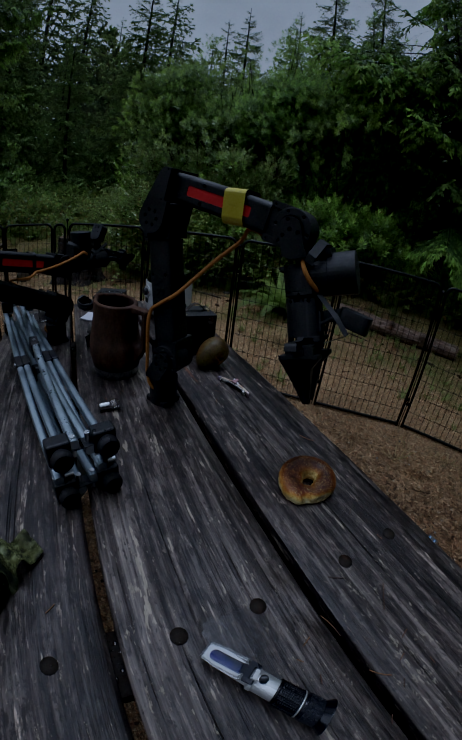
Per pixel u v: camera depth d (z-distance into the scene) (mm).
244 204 464
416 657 245
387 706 213
